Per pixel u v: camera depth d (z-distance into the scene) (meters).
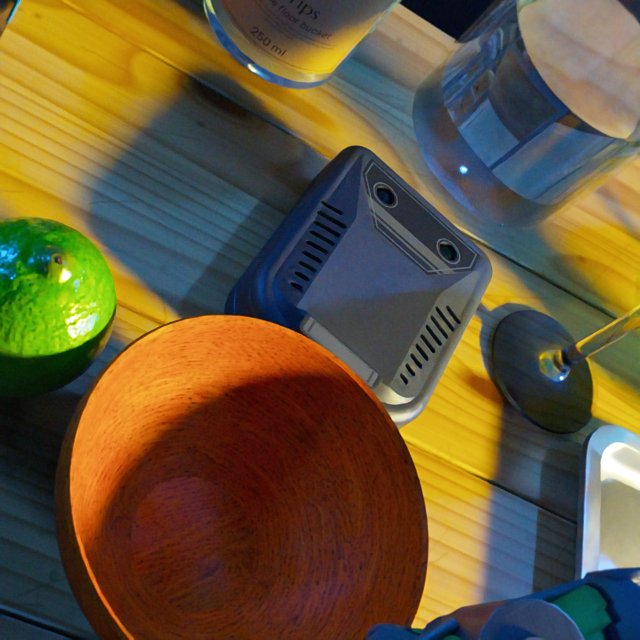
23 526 0.355
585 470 0.470
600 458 0.477
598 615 0.173
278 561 0.382
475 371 0.485
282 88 0.497
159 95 0.458
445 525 0.441
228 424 0.386
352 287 0.423
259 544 0.384
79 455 0.337
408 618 0.348
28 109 0.422
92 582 0.300
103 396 0.341
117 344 0.399
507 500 0.463
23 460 0.364
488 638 0.164
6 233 0.328
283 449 0.390
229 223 0.449
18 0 0.361
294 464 0.391
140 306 0.411
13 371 0.330
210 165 0.456
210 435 0.384
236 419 0.386
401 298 0.434
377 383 0.407
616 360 0.536
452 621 0.172
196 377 0.374
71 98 0.434
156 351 0.353
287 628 0.366
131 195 0.430
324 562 0.380
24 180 0.408
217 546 0.376
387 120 0.524
